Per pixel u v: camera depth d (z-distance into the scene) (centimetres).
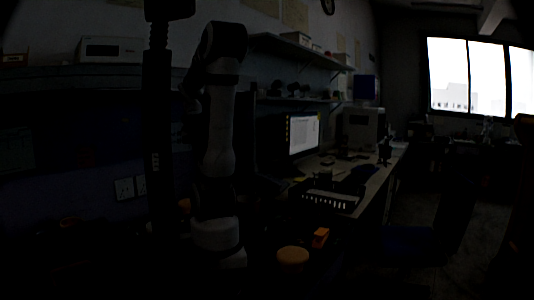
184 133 68.1
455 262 152.3
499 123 324.6
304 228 97.3
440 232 122.6
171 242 43.8
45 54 61.6
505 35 285.7
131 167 93.1
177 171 112.4
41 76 45.8
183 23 111.2
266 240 88.2
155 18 38.4
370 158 227.8
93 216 79.0
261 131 169.8
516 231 98.9
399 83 448.4
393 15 431.8
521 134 101.8
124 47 67.7
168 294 54.9
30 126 57.1
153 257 43.0
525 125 94.9
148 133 40.3
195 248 48.3
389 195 218.9
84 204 76.0
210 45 37.2
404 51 432.2
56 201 66.2
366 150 259.0
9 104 49.2
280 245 76.4
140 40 71.5
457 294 114.1
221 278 48.9
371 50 402.1
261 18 157.8
